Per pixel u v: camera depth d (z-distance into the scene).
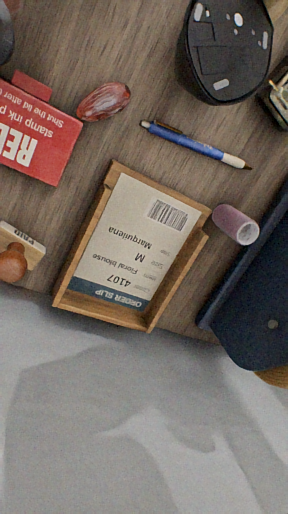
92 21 0.270
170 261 0.381
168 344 0.459
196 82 0.236
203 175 0.355
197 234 0.364
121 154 0.325
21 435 0.238
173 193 0.344
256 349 0.348
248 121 0.339
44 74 0.280
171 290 0.375
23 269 0.285
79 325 0.394
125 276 0.376
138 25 0.279
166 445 0.296
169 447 0.296
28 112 0.272
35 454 0.231
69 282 0.364
